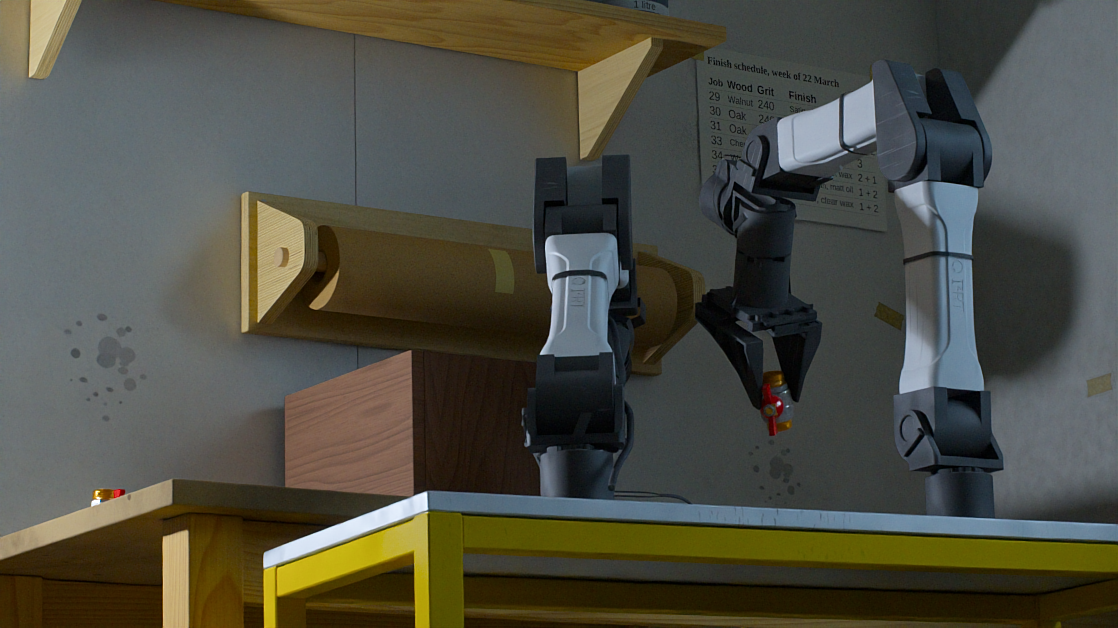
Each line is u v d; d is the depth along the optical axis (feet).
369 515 7.499
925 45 12.633
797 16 12.254
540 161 8.974
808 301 11.975
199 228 10.467
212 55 10.639
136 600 9.821
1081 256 11.769
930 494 8.554
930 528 7.822
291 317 10.531
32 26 10.214
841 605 8.909
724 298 9.719
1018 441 11.984
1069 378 11.758
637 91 11.261
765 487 11.659
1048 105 12.027
